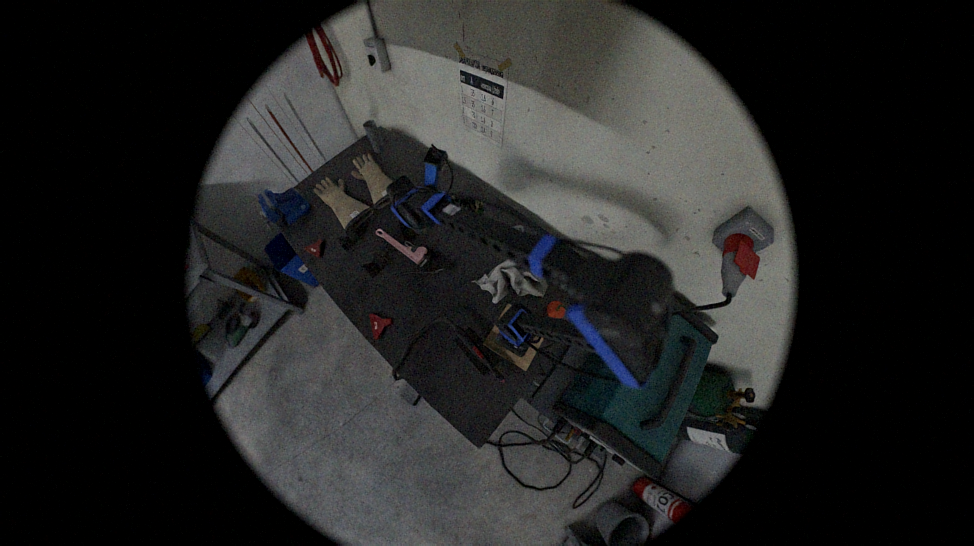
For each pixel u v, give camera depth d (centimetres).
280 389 136.4
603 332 20.8
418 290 78.3
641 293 18.1
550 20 38.8
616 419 53.3
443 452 129.9
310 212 89.6
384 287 78.2
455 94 73.8
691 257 59.7
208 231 105.3
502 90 61.4
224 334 132.4
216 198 105.8
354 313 74.2
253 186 123.2
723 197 42.5
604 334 21.0
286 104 109.6
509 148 78.6
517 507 118.2
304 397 136.2
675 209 53.8
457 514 115.3
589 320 21.2
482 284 76.7
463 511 116.2
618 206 66.4
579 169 66.3
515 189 93.9
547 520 114.9
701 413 74.1
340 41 83.9
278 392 135.4
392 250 83.7
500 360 70.7
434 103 83.9
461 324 74.5
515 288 74.8
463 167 106.3
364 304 75.5
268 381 137.5
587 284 20.6
